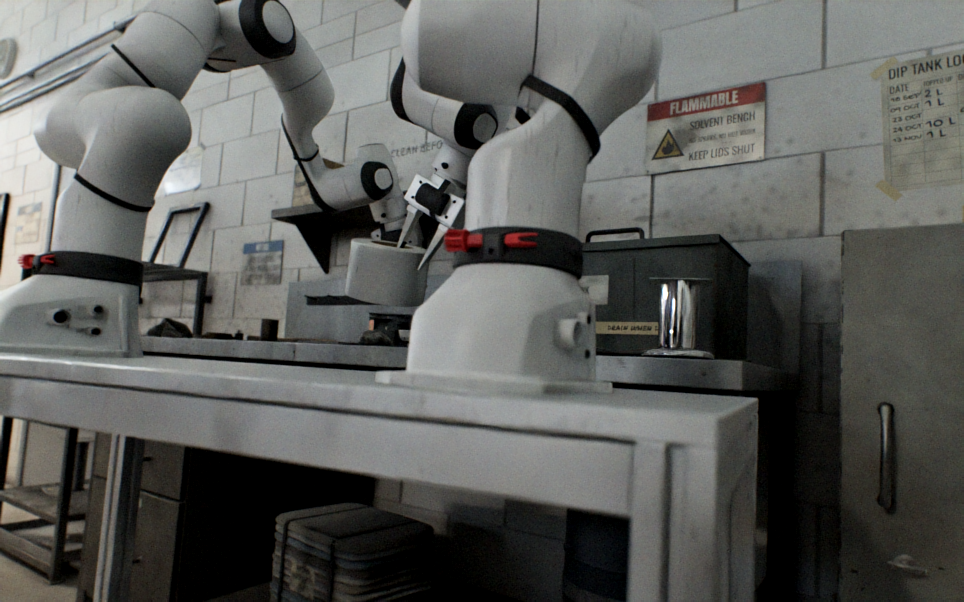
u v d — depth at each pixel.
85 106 0.829
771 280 1.400
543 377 0.465
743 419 0.436
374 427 0.366
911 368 0.856
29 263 0.819
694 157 1.560
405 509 1.957
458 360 0.442
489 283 0.479
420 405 0.351
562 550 1.649
